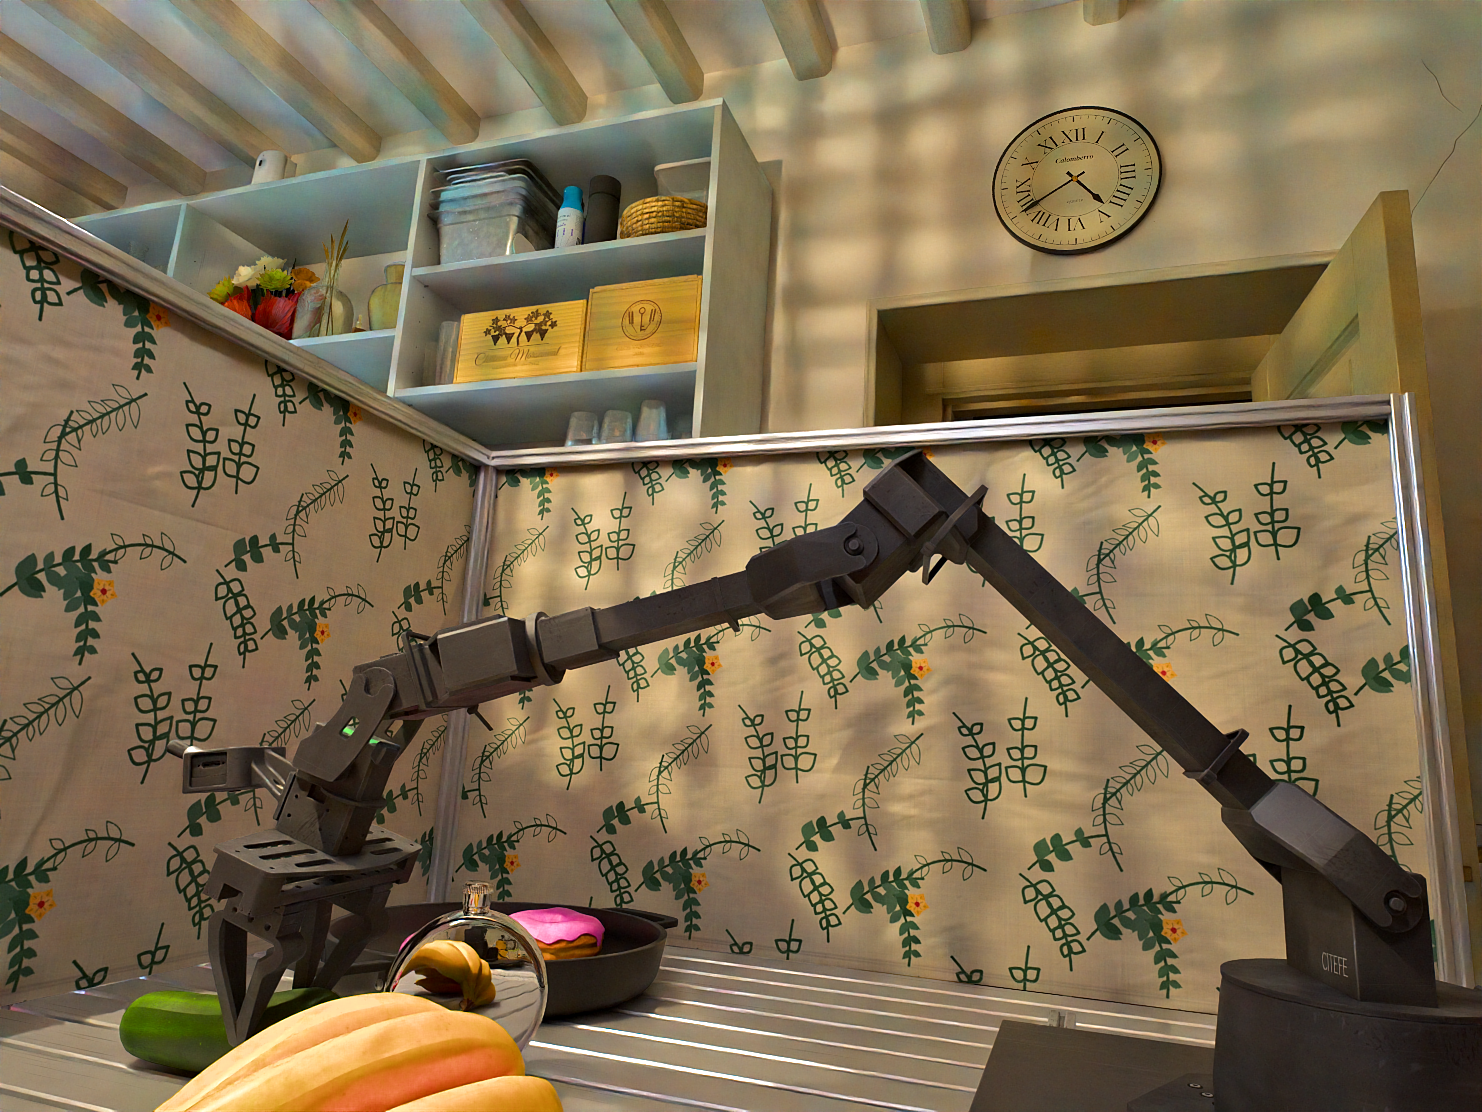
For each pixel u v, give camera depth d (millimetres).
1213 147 2051
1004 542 541
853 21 2329
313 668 978
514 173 2268
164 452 825
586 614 569
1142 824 920
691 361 1947
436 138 2804
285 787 589
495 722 1178
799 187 2364
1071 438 1023
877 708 1028
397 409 1083
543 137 2198
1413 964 444
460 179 2304
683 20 2355
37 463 724
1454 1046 421
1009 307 2170
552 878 1108
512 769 1156
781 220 2360
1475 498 1751
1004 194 2161
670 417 2213
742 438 1130
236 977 548
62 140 2978
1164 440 991
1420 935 446
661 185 2359
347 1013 410
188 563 844
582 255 2107
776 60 2471
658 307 2002
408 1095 379
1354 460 929
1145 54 2147
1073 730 959
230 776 590
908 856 984
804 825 1026
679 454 1154
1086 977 907
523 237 2236
